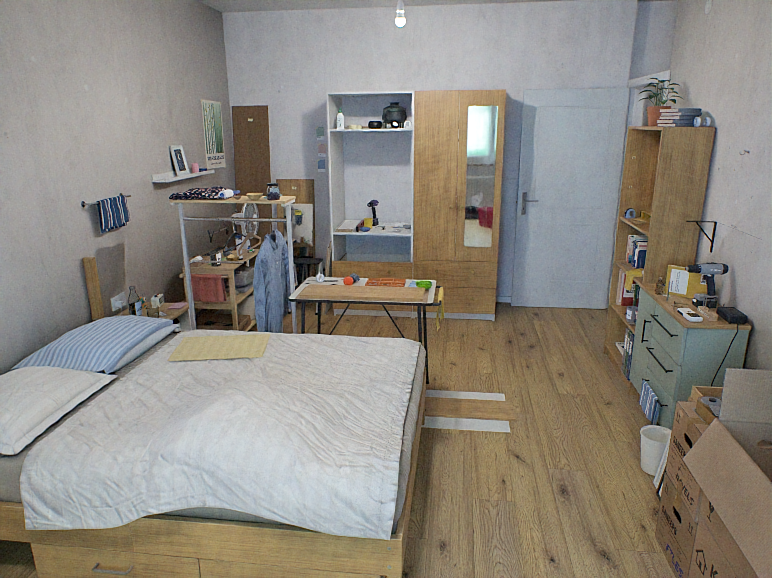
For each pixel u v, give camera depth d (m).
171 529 2.093
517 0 4.875
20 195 2.927
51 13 3.109
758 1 2.845
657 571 2.304
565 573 2.297
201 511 2.096
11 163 2.862
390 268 5.157
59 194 3.213
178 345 3.131
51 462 2.121
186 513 2.105
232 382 2.431
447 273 5.101
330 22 5.203
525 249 5.416
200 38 4.880
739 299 2.947
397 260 5.646
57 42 3.161
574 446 3.191
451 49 5.135
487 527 2.561
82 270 3.430
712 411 2.154
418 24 5.111
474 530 2.543
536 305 5.557
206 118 5.036
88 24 3.418
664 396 3.088
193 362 2.940
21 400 2.373
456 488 2.835
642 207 4.099
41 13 3.035
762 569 1.490
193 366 2.890
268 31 5.295
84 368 2.818
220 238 5.414
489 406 3.608
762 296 2.727
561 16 4.945
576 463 3.033
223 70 5.369
